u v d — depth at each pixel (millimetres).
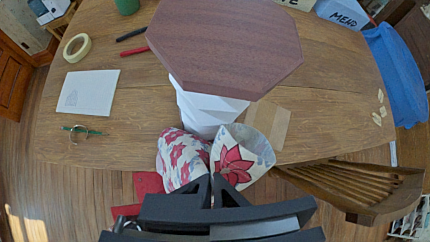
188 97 163
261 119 376
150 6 460
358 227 952
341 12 445
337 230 958
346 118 396
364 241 898
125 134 355
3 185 832
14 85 918
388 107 428
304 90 407
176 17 109
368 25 1050
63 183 964
